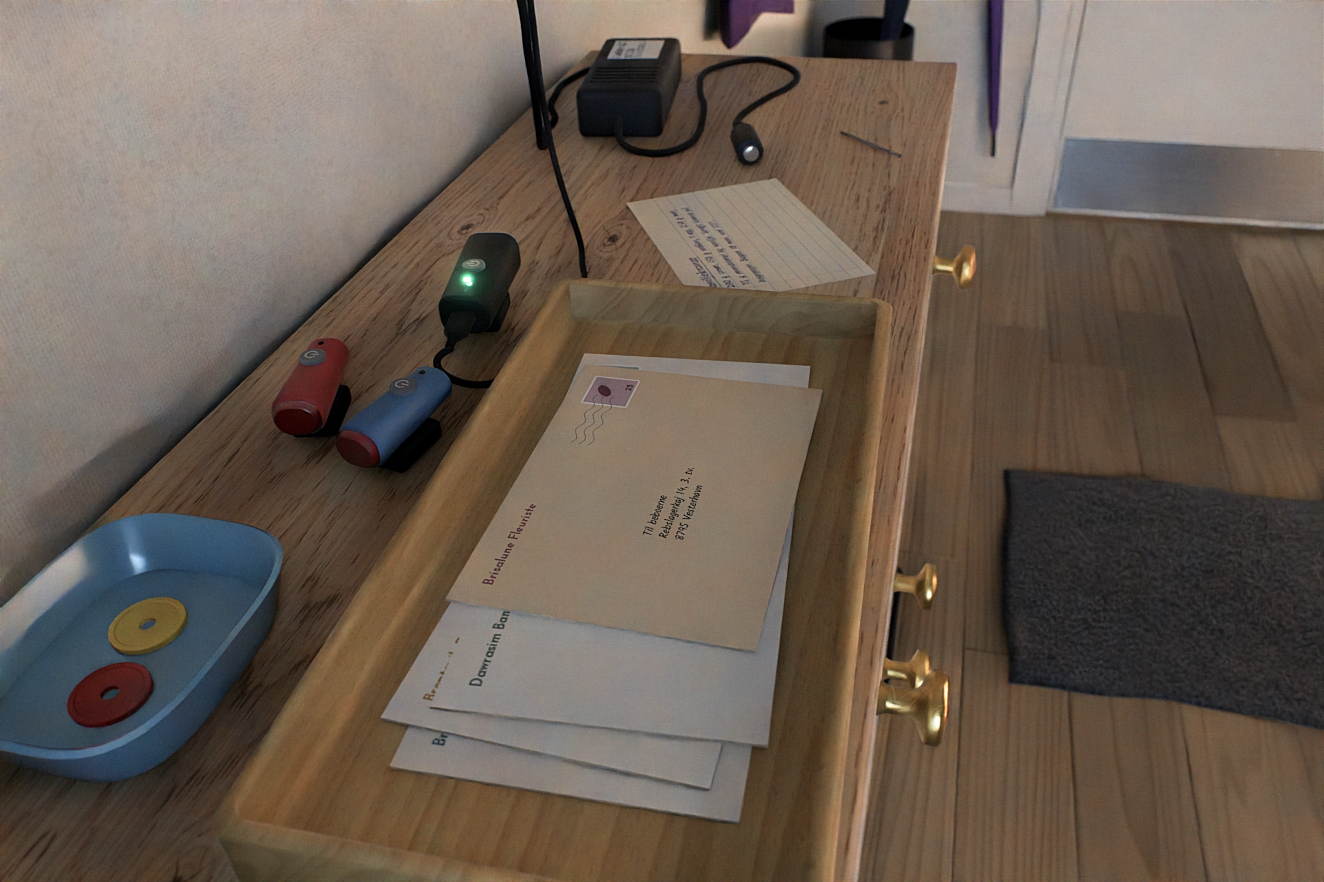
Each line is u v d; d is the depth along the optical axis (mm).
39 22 408
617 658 355
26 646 372
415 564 390
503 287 550
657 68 798
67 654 375
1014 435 1896
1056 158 2557
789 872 294
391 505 445
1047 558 1621
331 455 475
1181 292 2288
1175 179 2499
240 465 472
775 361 510
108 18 440
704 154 750
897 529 421
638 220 663
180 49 483
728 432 455
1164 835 1247
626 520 410
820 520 414
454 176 768
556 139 787
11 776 341
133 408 481
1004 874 1216
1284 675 1420
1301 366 2035
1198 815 1267
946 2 2401
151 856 315
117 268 462
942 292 2333
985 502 1750
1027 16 2374
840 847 308
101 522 444
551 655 358
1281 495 1732
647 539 401
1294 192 2447
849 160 729
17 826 325
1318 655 1447
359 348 551
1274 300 2242
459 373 527
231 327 542
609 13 1058
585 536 404
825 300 512
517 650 360
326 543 427
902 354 523
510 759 328
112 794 333
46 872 312
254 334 562
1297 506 1693
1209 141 2431
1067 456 1840
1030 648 1470
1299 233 2488
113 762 323
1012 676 1436
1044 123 2488
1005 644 1498
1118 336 2152
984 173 2605
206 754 344
